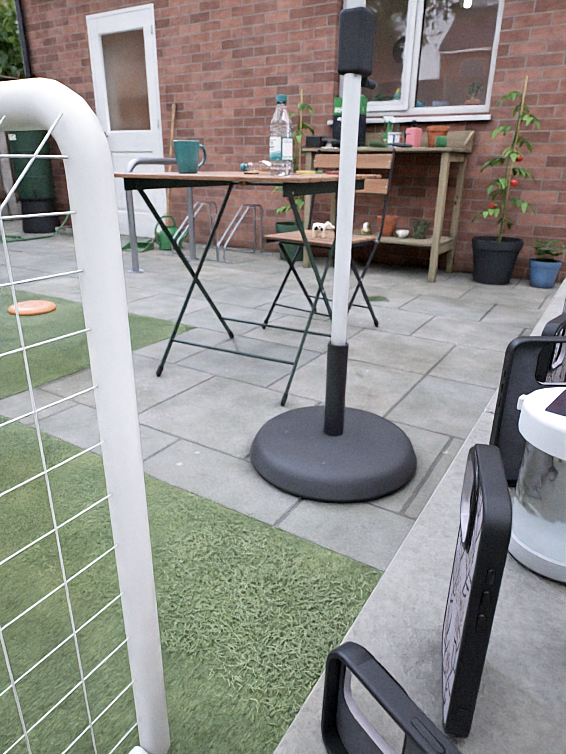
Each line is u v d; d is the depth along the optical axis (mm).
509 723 301
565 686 323
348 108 1136
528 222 3701
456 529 461
